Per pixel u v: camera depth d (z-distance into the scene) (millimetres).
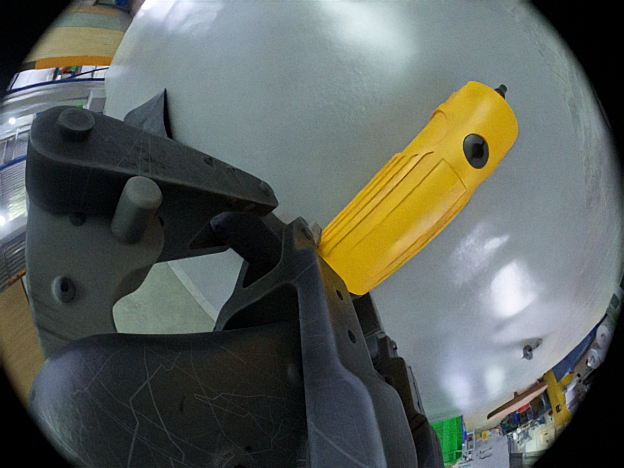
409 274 114
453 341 121
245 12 68
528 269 73
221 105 108
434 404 177
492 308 97
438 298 113
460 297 106
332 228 82
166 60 100
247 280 52
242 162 122
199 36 84
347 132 94
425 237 62
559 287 53
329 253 79
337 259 76
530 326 80
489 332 104
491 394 134
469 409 168
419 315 123
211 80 102
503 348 102
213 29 79
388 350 56
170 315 355
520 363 94
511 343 96
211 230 52
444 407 177
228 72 96
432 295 114
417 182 56
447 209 56
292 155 110
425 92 69
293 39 75
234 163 124
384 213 64
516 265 78
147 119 118
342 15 59
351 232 73
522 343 88
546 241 58
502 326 96
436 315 118
